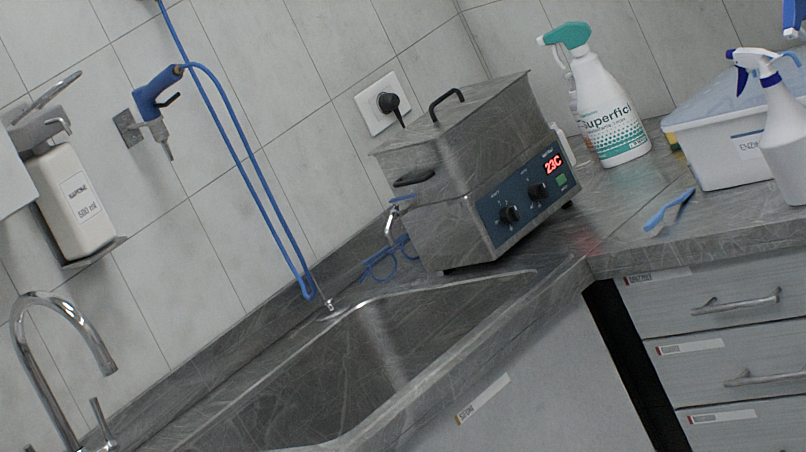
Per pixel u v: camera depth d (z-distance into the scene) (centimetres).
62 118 385.1
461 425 368.2
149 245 409.9
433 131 402.7
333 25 446.2
